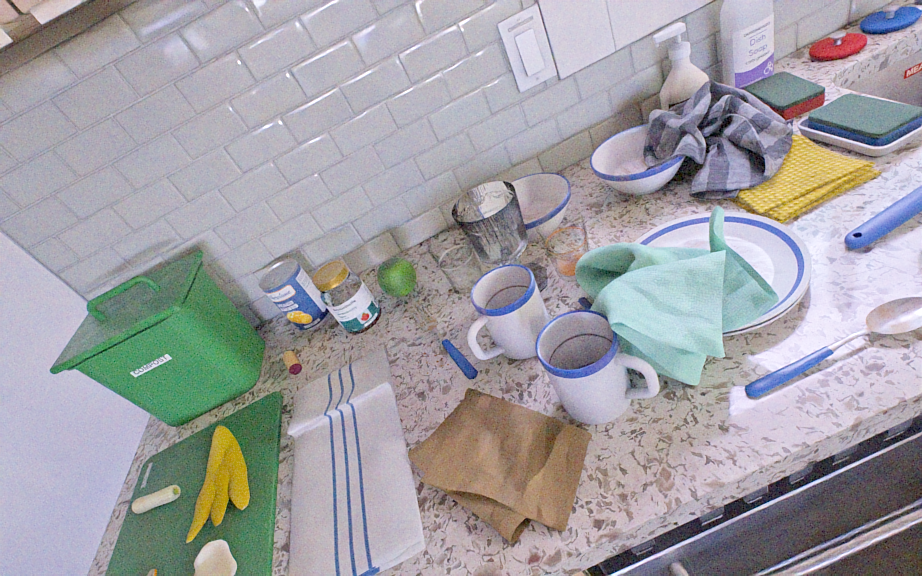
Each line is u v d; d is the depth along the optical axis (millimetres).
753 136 663
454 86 790
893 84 843
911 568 809
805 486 533
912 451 544
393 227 904
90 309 724
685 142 700
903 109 623
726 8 768
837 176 610
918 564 806
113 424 1015
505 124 845
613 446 485
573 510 455
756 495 503
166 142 738
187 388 763
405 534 492
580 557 434
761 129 694
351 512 542
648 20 797
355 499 552
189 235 824
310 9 687
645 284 486
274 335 904
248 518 594
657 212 721
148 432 836
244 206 818
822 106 695
